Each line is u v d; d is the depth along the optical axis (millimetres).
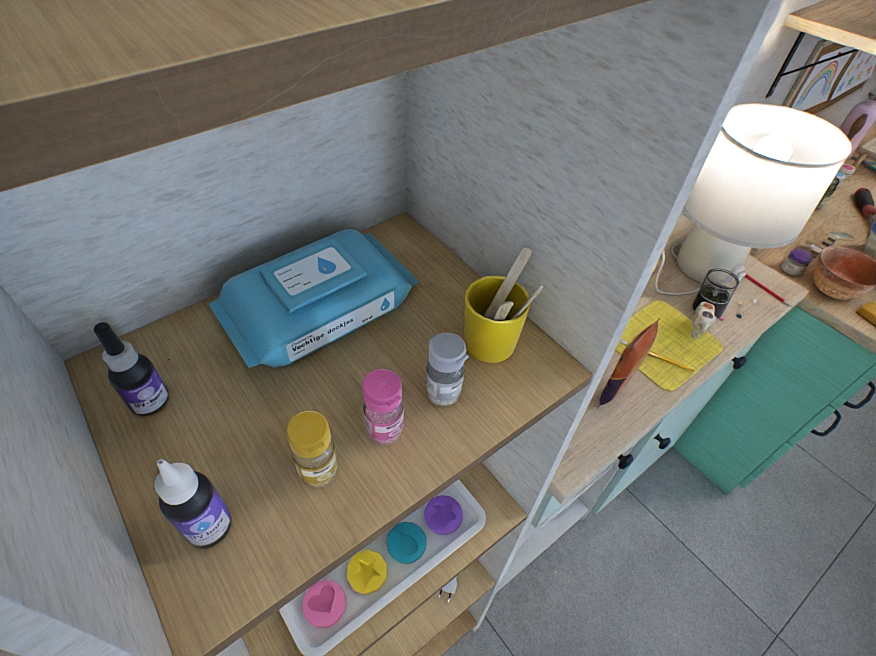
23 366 364
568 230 450
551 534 1479
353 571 707
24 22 131
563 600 1447
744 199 938
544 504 889
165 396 467
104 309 494
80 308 478
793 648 1389
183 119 127
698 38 297
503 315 455
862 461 1755
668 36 310
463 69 466
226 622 359
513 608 1431
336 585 694
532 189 463
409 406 478
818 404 1283
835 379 1222
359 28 141
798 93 1307
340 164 559
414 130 572
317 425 382
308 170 538
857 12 1033
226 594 371
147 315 527
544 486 704
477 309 522
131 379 428
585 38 355
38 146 112
